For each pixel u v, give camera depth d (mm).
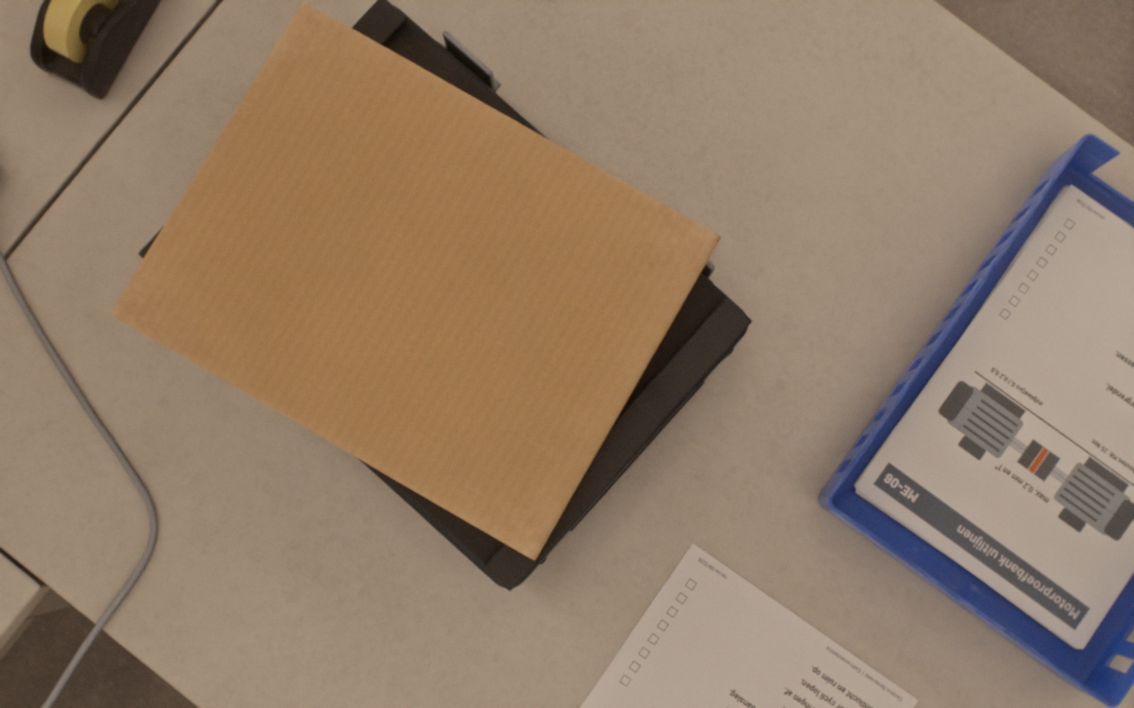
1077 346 981
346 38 889
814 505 977
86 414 982
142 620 968
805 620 969
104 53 969
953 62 1009
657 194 999
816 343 988
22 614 977
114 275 993
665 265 874
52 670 1701
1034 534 967
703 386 985
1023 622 965
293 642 967
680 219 877
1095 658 962
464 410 865
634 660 965
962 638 968
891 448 973
